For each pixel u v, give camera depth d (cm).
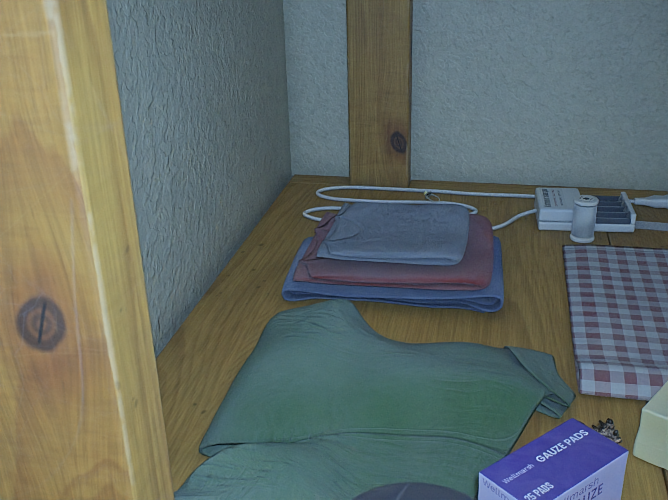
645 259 95.5
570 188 111.0
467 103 120.6
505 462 50.8
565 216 104.5
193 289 91.7
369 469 61.3
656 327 81.6
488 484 49.6
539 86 117.4
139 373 32.8
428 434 64.7
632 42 112.4
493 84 118.7
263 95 113.4
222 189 99.2
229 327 85.1
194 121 88.9
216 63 94.5
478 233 94.9
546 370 72.4
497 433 64.7
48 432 32.5
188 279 90.0
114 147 29.5
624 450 51.5
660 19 110.4
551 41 114.5
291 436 62.1
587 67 115.0
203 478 56.9
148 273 79.6
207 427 69.6
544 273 94.5
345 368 68.7
